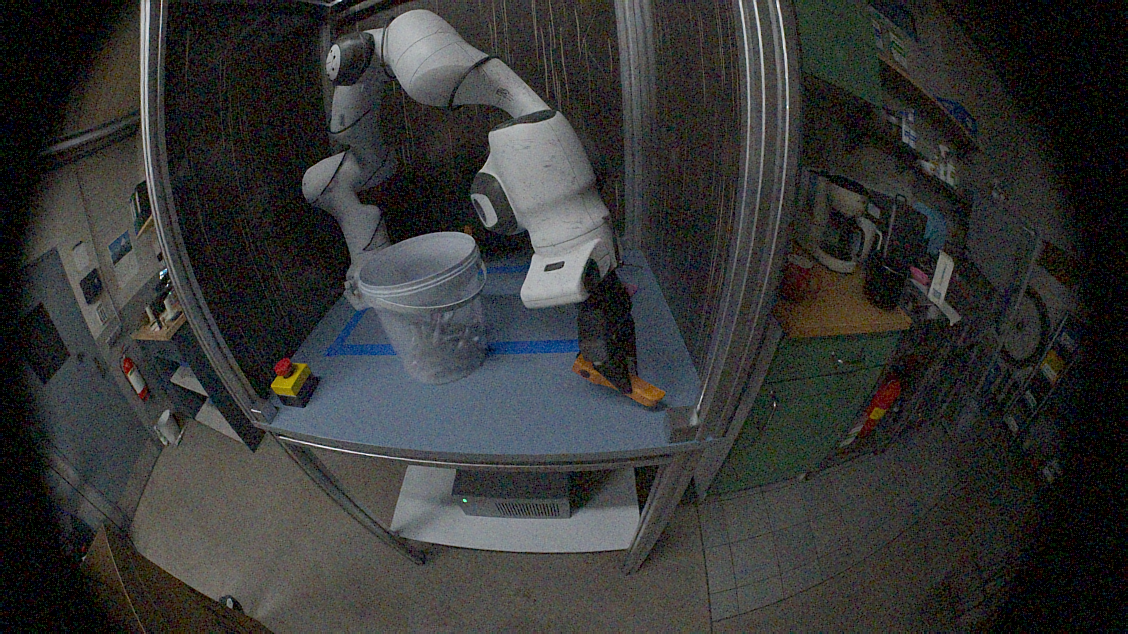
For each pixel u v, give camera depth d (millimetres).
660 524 618
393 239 943
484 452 430
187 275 293
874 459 1027
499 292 775
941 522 471
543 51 640
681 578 895
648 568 954
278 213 563
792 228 239
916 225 673
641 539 676
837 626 454
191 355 952
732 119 297
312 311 714
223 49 203
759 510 1048
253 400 455
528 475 934
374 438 449
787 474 1020
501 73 358
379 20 539
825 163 874
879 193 762
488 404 502
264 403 454
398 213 895
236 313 451
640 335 610
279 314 589
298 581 795
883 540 659
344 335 682
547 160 278
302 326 672
